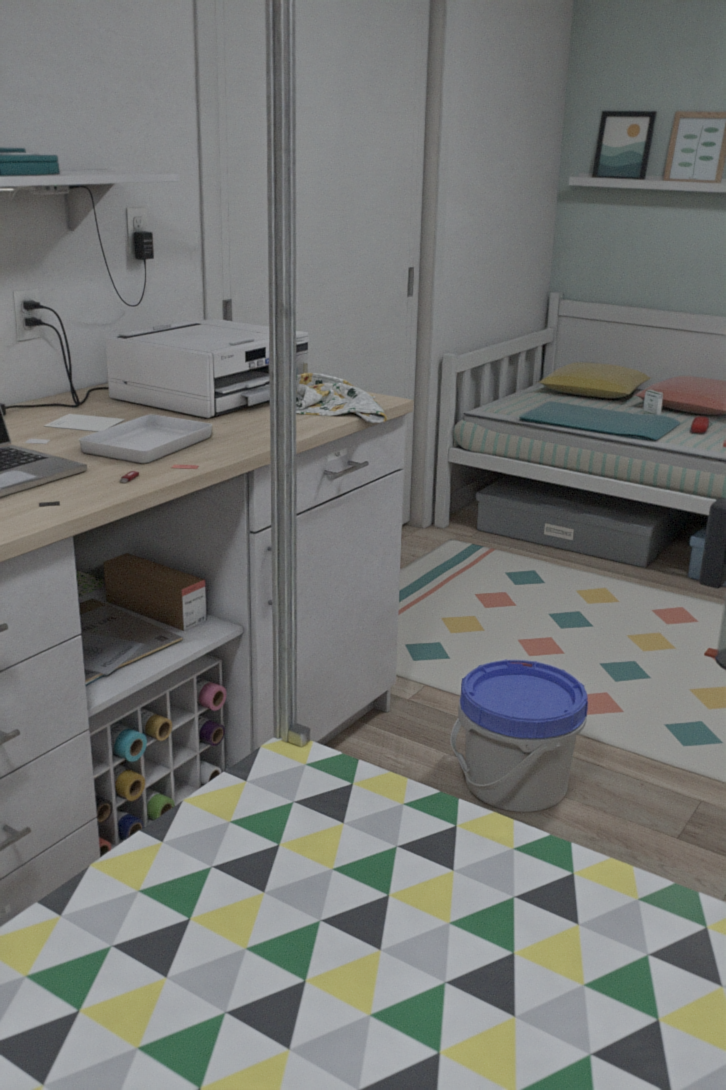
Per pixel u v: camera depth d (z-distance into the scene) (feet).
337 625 8.492
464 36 12.443
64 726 6.169
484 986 2.790
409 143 12.313
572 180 14.944
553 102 14.740
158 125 8.798
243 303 10.292
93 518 5.904
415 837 3.377
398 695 9.981
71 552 5.915
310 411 8.081
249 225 10.116
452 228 13.185
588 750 9.156
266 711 7.907
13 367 8.113
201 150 9.231
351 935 2.956
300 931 2.966
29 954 2.860
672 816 8.289
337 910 3.050
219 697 7.746
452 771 8.803
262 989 2.762
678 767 8.910
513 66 13.575
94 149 8.301
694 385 13.859
